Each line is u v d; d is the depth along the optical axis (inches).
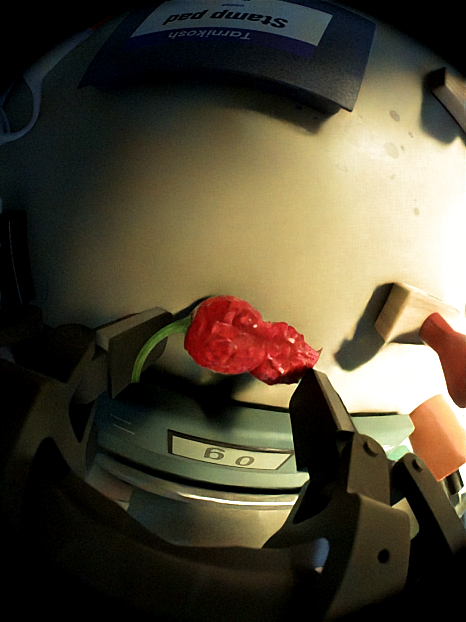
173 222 2.79
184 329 2.76
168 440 4.08
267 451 4.10
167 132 1.99
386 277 2.95
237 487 4.88
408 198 2.13
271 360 2.80
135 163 2.24
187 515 9.21
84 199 2.50
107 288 3.50
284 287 3.26
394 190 2.13
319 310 3.43
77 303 3.78
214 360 2.57
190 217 2.74
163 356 4.37
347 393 4.74
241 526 9.15
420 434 4.57
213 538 7.76
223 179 2.42
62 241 2.94
